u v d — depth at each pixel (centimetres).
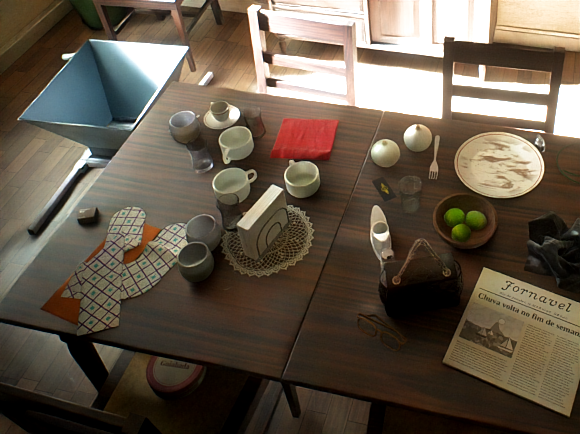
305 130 214.2
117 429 133.8
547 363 154.4
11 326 247.8
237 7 399.2
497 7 357.6
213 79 353.8
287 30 240.3
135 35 385.1
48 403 134.9
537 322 162.1
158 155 207.5
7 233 279.9
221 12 388.5
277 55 247.9
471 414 146.8
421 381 152.5
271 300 168.6
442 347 158.5
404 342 156.1
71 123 271.8
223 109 219.3
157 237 183.6
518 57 222.1
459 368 153.8
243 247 176.2
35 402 135.3
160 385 179.6
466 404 148.5
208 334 162.0
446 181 197.4
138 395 181.9
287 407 223.6
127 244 180.8
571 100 336.6
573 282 170.7
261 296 169.5
